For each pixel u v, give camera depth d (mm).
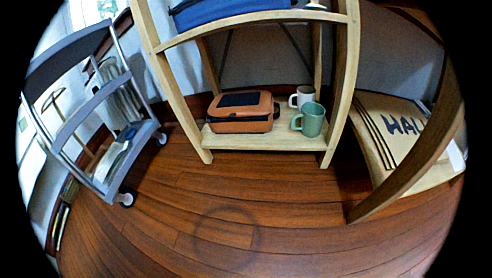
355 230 271
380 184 183
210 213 432
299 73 546
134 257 306
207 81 673
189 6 200
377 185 200
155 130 645
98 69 428
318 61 429
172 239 372
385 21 192
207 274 280
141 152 761
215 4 197
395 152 207
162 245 355
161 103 825
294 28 403
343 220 310
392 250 151
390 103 330
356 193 352
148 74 676
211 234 378
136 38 488
